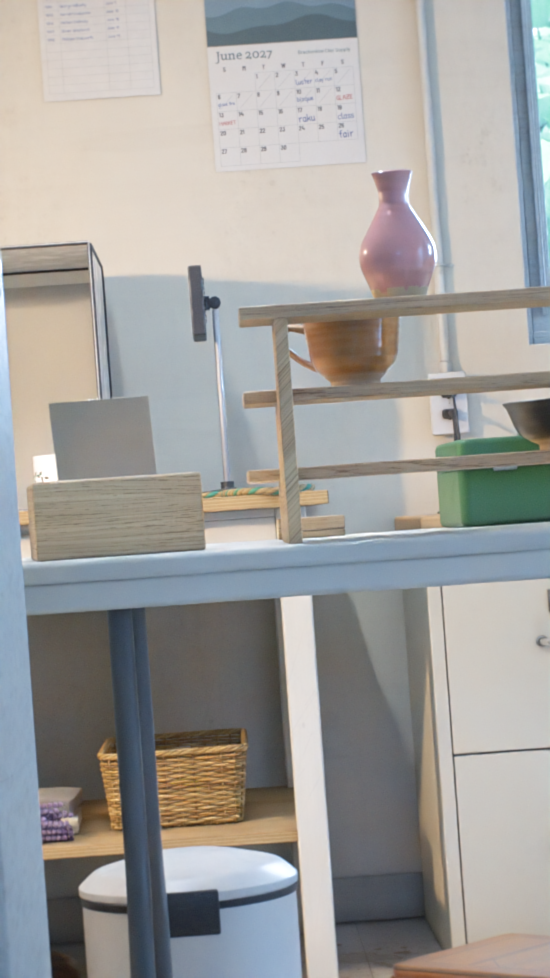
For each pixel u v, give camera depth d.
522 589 4.312
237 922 2.937
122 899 2.942
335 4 4.949
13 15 4.939
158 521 2.351
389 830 4.947
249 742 4.942
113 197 4.941
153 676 4.939
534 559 2.299
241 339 4.945
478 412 4.955
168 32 4.945
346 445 4.949
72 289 4.820
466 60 4.957
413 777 4.949
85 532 2.343
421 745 4.707
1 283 0.761
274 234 4.948
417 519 4.350
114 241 4.941
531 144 5.074
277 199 4.948
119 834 4.301
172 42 4.945
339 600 4.947
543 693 4.312
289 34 4.947
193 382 4.943
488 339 4.956
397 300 2.323
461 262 4.955
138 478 2.350
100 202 4.941
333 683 4.946
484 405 4.955
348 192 4.951
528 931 4.309
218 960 2.928
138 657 2.773
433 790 4.489
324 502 4.145
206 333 4.539
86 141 4.941
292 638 4.183
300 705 4.183
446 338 4.933
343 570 2.295
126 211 4.942
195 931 2.921
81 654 4.936
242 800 4.344
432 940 4.676
